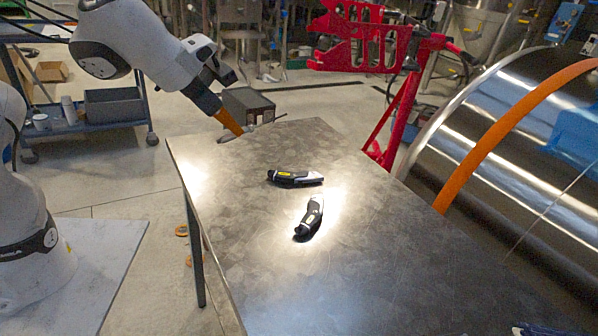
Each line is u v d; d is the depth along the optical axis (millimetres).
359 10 2193
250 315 578
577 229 768
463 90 1075
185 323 1462
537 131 891
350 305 617
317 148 1101
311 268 679
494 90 1019
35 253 592
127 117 2508
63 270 651
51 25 2265
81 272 682
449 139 1039
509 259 872
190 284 1629
